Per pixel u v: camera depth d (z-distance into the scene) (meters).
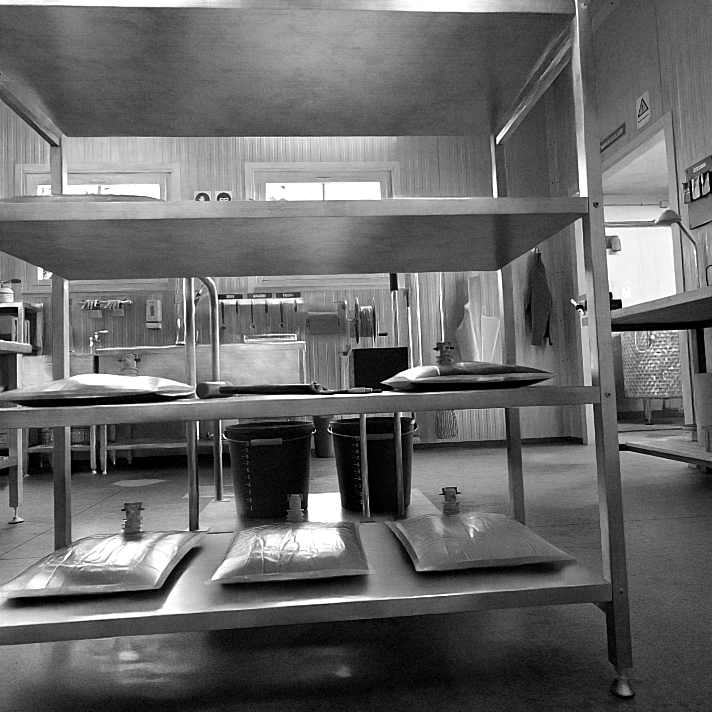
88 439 4.459
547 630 1.219
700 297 2.139
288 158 4.713
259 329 4.614
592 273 0.992
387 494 1.638
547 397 0.971
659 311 2.510
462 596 0.940
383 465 1.632
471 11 1.000
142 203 0.934
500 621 1.274
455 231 1.083
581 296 2.972
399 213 0.968
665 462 3.447
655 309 2.426
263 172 4.705
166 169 4.627
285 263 1.304
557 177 4.851
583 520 2.137
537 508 2.363
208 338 4.578
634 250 6.986
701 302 2.243
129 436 4.426
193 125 1.384
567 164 4.662
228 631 1.277
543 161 4.893
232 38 1.048
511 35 1.072
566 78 4.626
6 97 1.154
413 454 4.305
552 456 3.901
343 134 1.466
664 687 0.980
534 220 1.029
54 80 1.164
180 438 4.296
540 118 4.913
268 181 4.692
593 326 0.994
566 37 4.407
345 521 1.537
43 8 0.947
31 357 3.943
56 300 1.370
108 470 4.071
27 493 3.225
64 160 1.403
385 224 1.017
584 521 2.122
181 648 1.201
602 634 1.190
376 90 1.253
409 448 1.694
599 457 0.989
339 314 4.674
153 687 1.047
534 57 1.148
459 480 3.101
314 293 4.669
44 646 1.237
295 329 4.638
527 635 1.199
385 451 1.633
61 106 1.269
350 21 1.012
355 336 4.669
